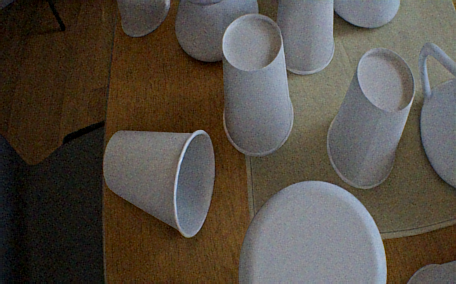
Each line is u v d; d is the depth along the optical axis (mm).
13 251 540
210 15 394
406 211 361
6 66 1392
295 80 429
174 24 471
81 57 1380
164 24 472
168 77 433
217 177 379
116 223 355
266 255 247
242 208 366
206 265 340
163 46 455
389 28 468
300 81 428
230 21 407
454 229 353
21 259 559
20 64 1389
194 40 412
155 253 343
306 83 427
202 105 416
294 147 392
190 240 350
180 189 371
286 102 363
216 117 409
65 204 653
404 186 373
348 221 257
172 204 288
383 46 453
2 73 1374
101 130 723
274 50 311
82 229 632
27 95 1304
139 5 429
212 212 363
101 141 712
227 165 385
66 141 743
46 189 666
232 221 360
